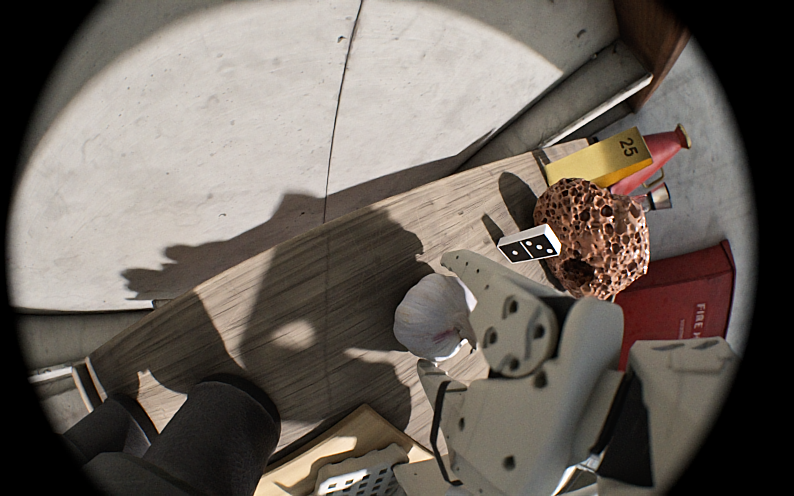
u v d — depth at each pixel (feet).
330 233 0.422
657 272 1.157
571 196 0.399
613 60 0.255
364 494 0.238
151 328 0.257
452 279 0.371
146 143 0.170
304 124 0.394
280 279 0.376
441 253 0.487
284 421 0.314
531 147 0.884
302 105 0.337
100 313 0.333
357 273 0.422
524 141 0.903
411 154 0.847
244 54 0.170
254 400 0.268
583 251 0.422
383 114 0.492
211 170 0.345
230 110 0.248
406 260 0.458
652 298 1.118
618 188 1.133
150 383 0.220
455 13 0.212
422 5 0.189
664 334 0.880
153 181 0.241
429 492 0.166
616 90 0.331
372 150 0.666
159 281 0.577
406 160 0.890
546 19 0.202
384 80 0.364
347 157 0.635
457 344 0.316
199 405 0.181
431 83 0.425
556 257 0.519
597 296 0.448
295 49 0.208
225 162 0.354
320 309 0.388
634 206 0.274
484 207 0.560
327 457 0.287
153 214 0.306
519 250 0.491
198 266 0.730
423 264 0.468
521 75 0.466
